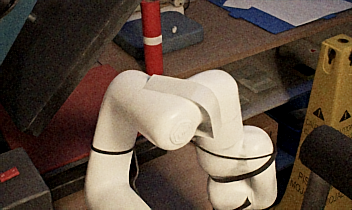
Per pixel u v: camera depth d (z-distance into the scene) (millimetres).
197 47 1932
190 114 714
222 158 807
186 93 719
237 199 870
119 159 845
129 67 1812
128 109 746
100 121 810
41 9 1154
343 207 2157
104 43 1063
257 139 812
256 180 837
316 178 313
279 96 2285
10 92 1113
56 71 1050
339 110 1878
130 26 1980
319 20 2107
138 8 2190
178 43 1904
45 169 1131
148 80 764
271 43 1955
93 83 1446
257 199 868
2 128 1271
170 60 1848
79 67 1049
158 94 727
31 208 917
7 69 1150
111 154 831
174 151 1393
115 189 835
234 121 774
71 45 1054
